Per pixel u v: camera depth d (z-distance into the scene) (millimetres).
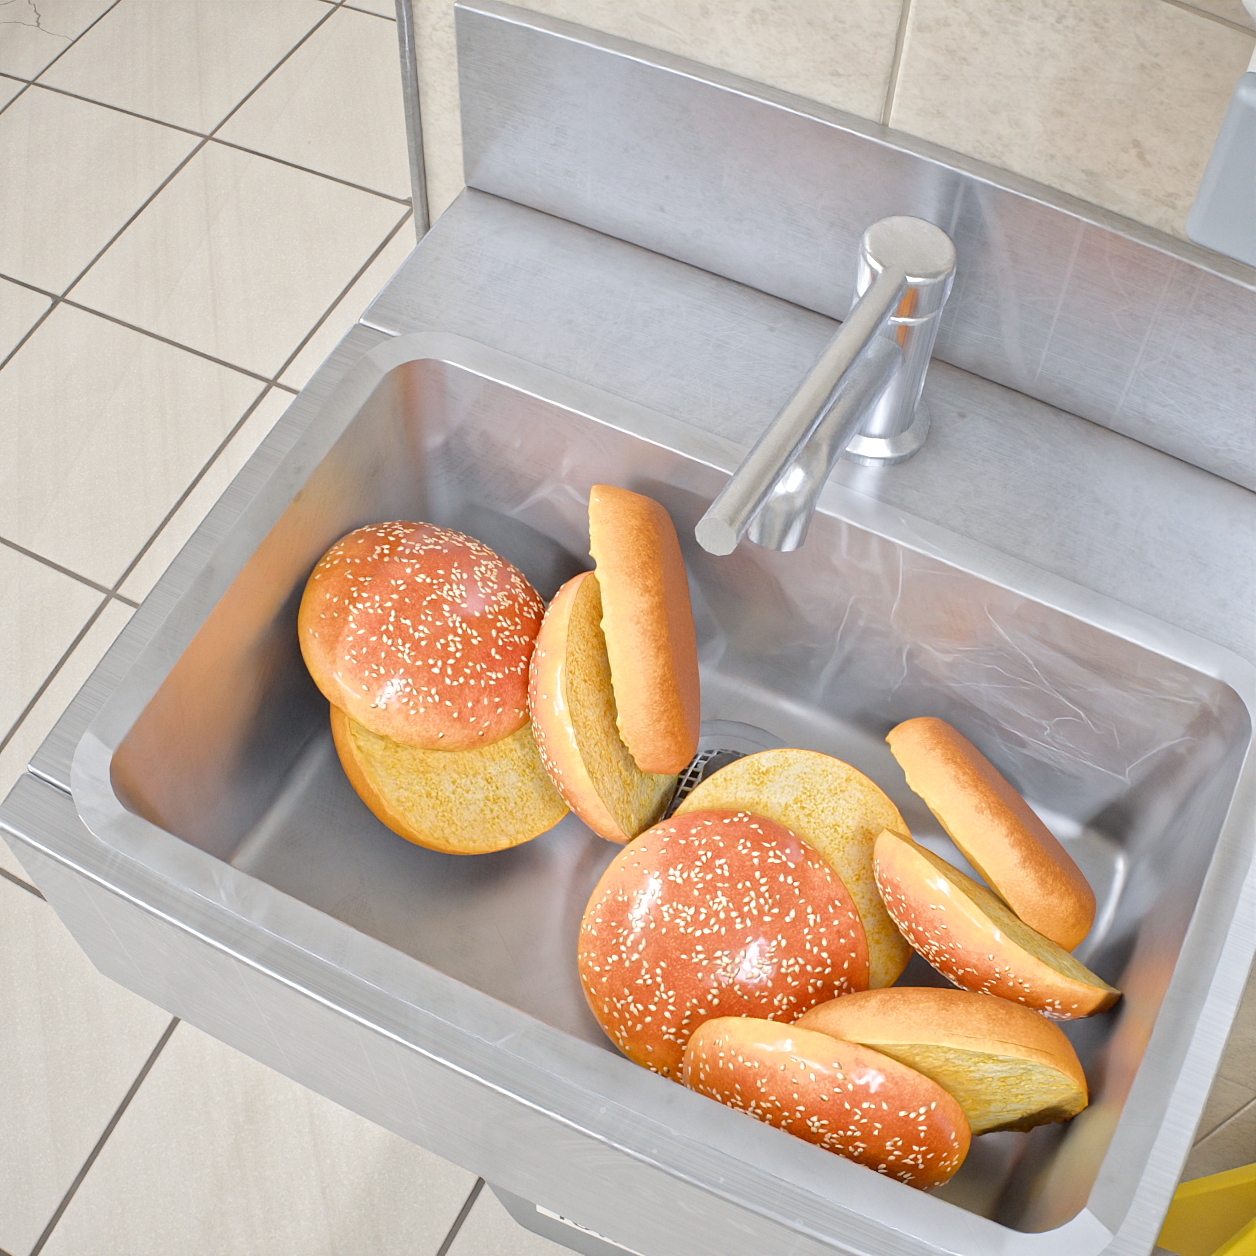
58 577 1627
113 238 1876
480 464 682
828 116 578
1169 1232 1151
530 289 663
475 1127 553
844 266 632
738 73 595
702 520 438
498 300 659
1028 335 615
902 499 614
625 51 594
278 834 672
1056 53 522
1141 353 594
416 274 666
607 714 622
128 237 1874
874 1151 520
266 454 617
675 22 588
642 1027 588
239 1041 630
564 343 648
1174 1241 1185
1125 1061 523
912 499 614
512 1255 1303
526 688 641
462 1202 1325
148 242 1870
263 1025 580
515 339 649
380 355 641
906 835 637
